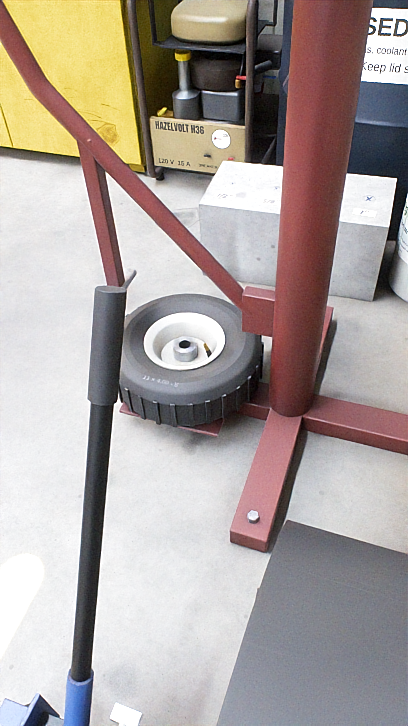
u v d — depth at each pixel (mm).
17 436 1075
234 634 817
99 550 552
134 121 1587
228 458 1019
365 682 277
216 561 891
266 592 324
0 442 1068
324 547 383
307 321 858
